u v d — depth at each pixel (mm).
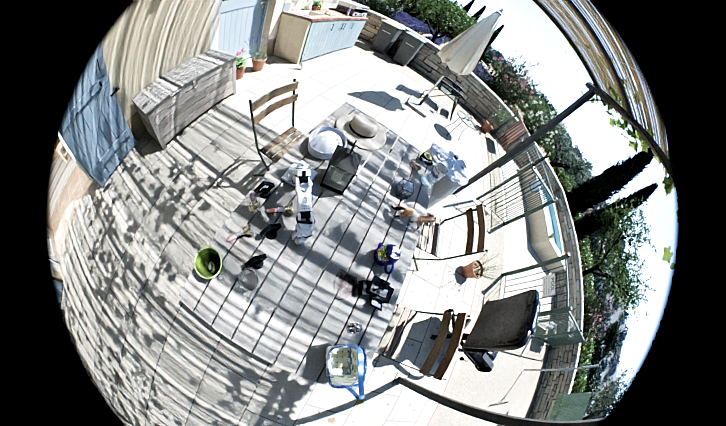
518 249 2999
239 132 1665
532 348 2317
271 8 1475
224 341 1011
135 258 840
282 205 854
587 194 4655
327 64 2761
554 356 2312
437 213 2315
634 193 2344
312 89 2325
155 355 638
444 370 738
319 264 826
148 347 629
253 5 1261
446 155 1585
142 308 739
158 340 719
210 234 1258
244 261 699
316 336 701
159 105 867
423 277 1895
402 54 3755
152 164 1130
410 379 1416
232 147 1581
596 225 4679
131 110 753
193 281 571
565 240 3818
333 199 970
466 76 3945
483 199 2959
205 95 1364
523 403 1746
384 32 3374
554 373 1974
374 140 1236
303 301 739
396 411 1225
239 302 630
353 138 1159
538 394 1932
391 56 4152
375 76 3168
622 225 2565
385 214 1061
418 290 1815
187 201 1239
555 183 4674
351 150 752
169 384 582
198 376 773
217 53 1256
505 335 944
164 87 877
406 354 1512
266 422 820
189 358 807
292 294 732
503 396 1672
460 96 3044
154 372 551
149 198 1050
